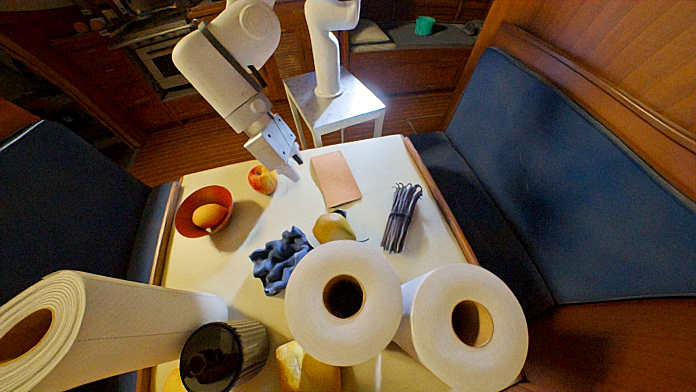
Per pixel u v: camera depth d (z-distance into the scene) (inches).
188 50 7.74
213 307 13.36
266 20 8.56
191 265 16.55
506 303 7.35
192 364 8.64
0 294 13.44
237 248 17.48
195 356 8.83
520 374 12.78
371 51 60.96
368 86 71.97
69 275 6.18
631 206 15.46
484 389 5.94
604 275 18.67
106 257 23.17
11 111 16.34
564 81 19.71
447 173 35.45
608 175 16.88
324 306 7.29
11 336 5.20
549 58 20.43
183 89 62.65
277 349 13.11
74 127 55.32
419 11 73.62
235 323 11.57
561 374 11.47
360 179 21.66
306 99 29.12
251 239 17.96
